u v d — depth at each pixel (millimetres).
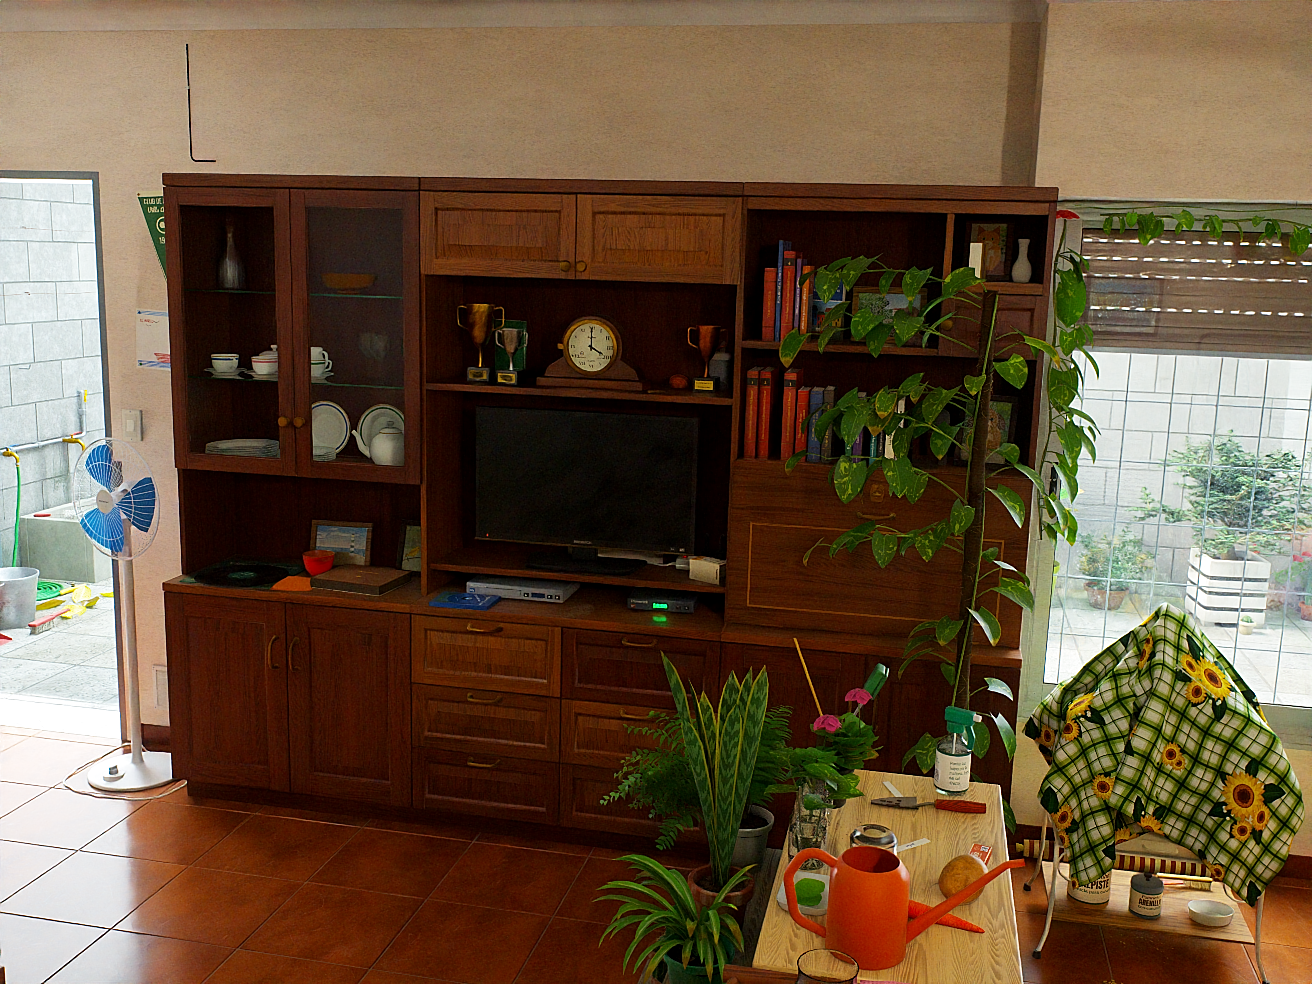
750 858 2605
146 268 4442
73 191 7270
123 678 4753
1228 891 3635
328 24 4143
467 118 4108
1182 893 3616
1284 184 3385
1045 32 3490
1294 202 3577
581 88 4014
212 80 4270
